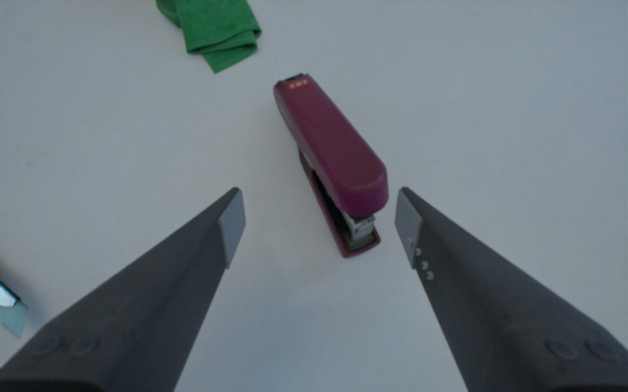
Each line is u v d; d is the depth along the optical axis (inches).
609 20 12.30
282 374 8.54
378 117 10.86
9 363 2.07
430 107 11.01
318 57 11.52
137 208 9.77
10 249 9.33
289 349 8.72
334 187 6.32
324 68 11.39
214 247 4.02
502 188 10.21
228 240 4.51
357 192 6.07
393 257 9.50
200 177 10.10
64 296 8.99
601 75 11.55
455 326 3.13
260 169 10.22
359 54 11.60
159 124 10.61
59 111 10.67
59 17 11.80
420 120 10.86
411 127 10.77
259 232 9.63
